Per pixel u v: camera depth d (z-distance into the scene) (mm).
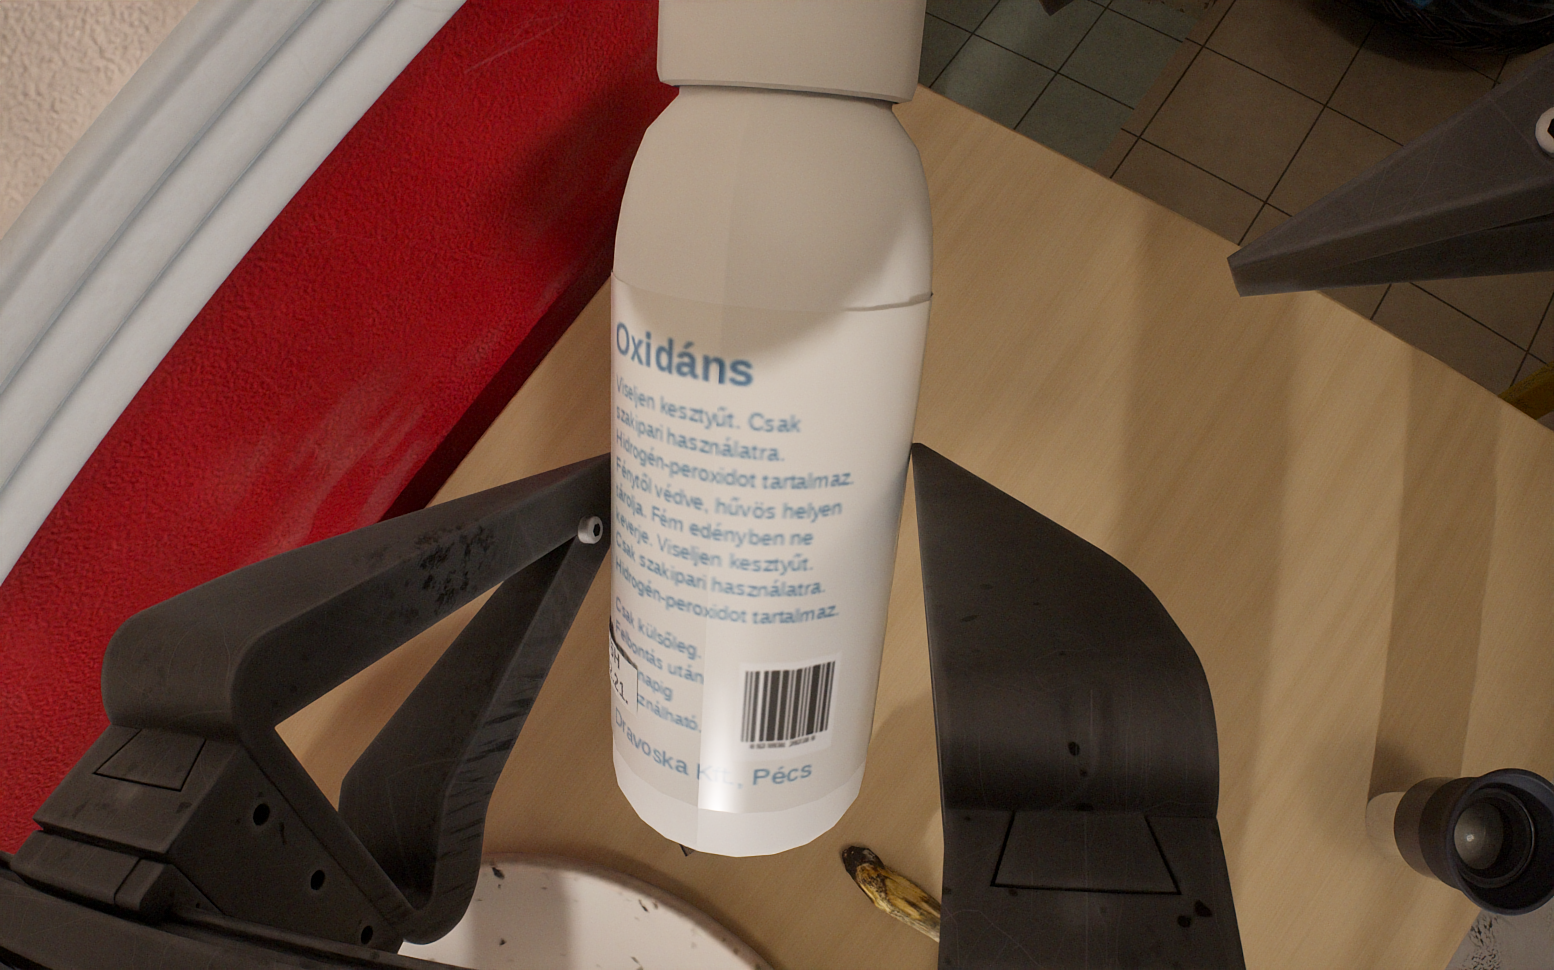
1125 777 58
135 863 68
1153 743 58
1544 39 1004
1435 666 284
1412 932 263
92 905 68
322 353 304
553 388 375
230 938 65
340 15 226
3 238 192
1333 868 273
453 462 404
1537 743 270
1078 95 1246
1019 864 58
